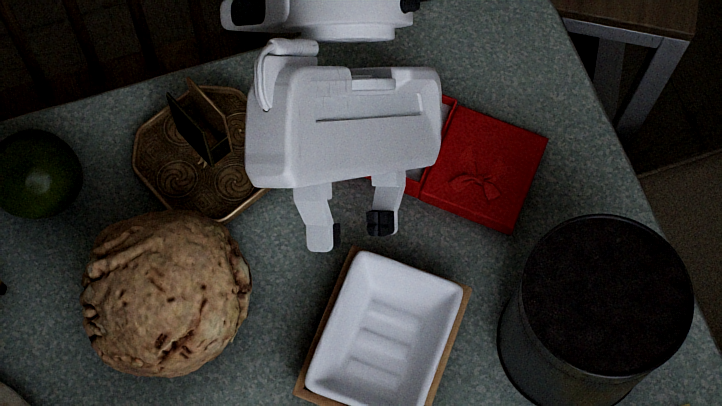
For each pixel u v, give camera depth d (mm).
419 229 858
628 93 1338
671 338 698
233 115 884
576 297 707
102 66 1242
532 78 912
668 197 1160
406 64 914
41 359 811
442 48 921
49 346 815
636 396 810
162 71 1241
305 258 846
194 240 737
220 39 1259
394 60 916
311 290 836
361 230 856
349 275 790
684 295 709
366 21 679
